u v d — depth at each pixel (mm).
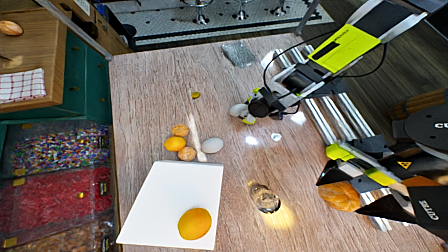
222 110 554
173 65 623
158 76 601
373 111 1429
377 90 1518
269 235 418
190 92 578
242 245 408
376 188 436
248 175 474
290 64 602
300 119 548
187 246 288
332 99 582
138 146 498
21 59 480
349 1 2031
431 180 143
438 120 119
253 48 668
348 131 507
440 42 1789
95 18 975
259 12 1904
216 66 626
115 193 607
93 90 669
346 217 439
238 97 575
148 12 1852
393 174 169
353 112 531
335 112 535
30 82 442
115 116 535
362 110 1430
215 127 529
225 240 411
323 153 505
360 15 218
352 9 1971
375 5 206
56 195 534
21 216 513
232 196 451
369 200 434
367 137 493
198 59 637
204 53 650
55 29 531
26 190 551
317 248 410
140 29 1744
